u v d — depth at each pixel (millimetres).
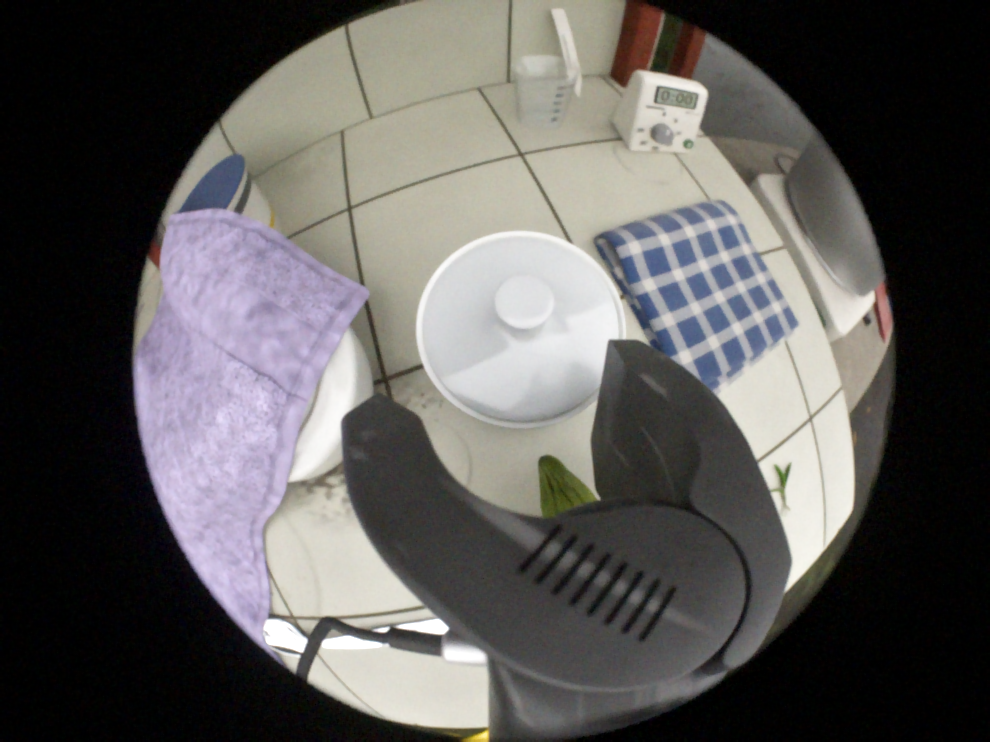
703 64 307
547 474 179
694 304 241
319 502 207
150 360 206
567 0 188
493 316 168
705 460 76
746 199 280
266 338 145
